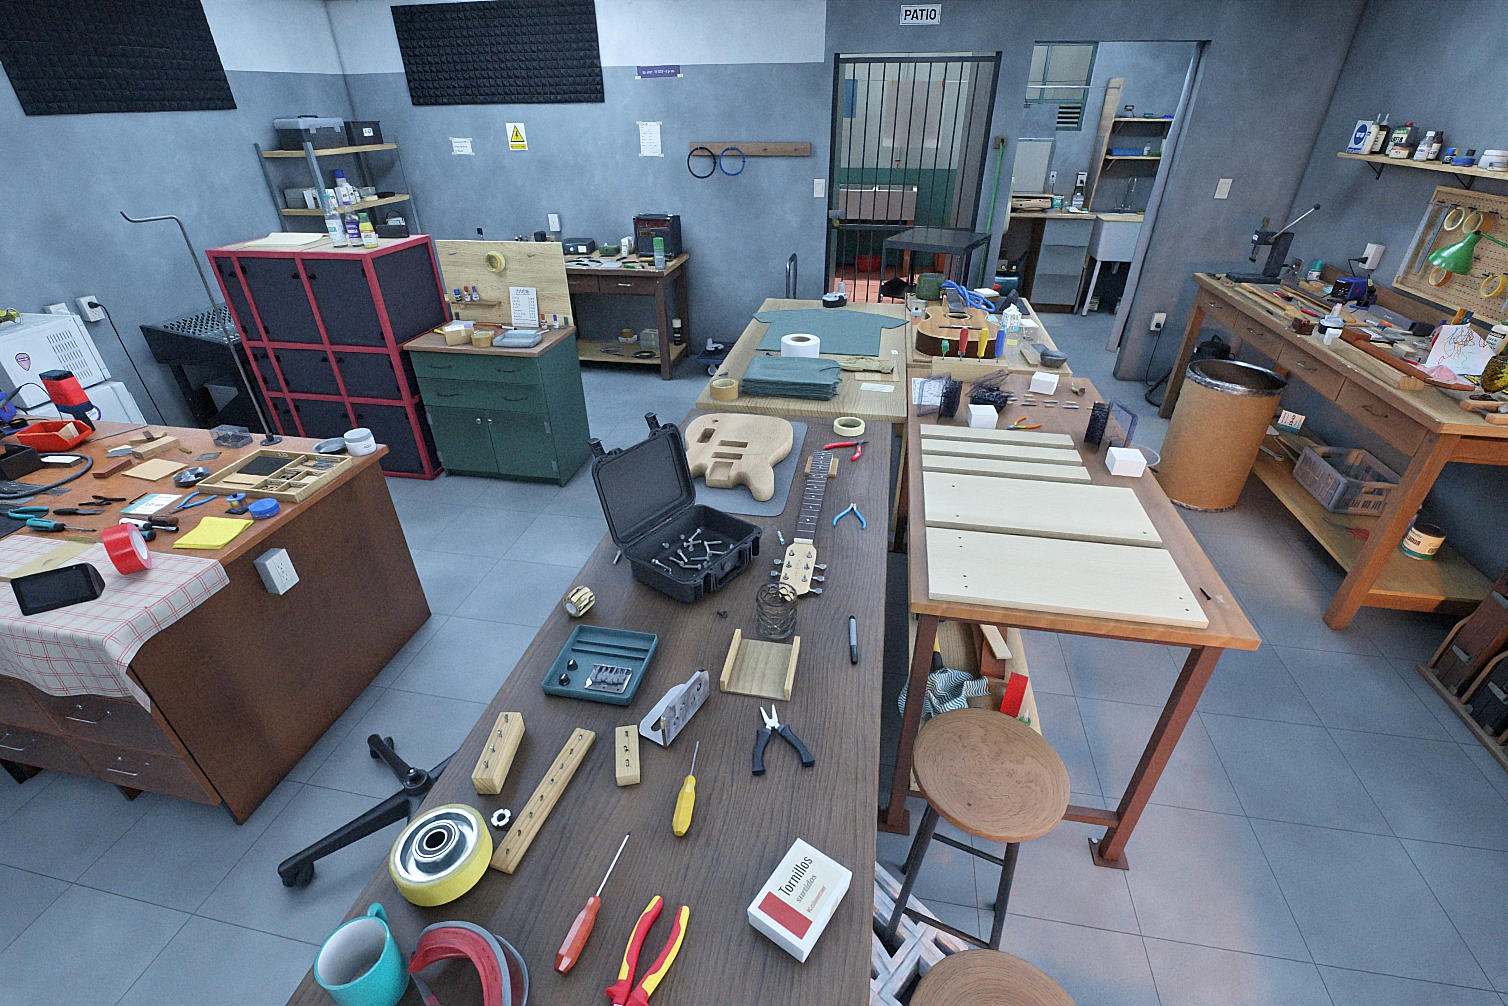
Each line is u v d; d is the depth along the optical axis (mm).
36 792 1983
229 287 3255
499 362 3228
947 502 1744
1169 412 4289
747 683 1223
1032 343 2937
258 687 1916
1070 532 1620
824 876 886
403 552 2487
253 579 1869
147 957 1593
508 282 3450
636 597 1447
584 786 1046
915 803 1955
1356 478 3132
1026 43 3979
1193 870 1770
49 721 1751
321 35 4569
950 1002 1045
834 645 1316
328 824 1902
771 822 992
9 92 2953
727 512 1738
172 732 1675
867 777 1058
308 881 1745
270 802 1962
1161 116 5877
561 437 3507
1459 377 2432
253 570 1867
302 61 4445
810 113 4386
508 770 1071
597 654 1292
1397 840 1830
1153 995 1520
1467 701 2207
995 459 1985
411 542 3136
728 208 4793
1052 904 1701
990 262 4656
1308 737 2137
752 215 4788
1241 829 1869
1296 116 3911
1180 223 4315
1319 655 2455
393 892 903
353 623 2267
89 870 1778
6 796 1970
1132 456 1892
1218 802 1943
